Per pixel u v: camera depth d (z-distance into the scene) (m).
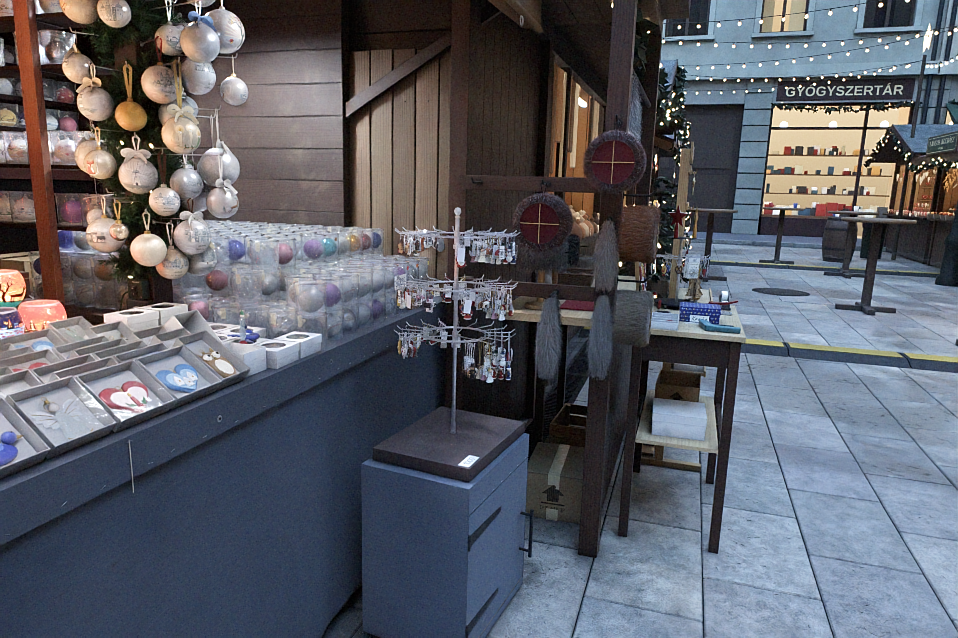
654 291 6.858
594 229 5.813
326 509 1.887
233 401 1.417
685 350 2.405
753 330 6.626
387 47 2.799
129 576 1.199
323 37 2.745
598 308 2.234
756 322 7.040
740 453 3.475
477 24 2.507
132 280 1.940
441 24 2.709
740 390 4.586
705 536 2.624
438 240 2.012
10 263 2.515
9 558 0.977
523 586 2.263
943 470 3.323
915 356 5.468
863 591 2.286
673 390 2.773
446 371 2.576
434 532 1.810
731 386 2.369
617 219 2.197
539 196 2.166
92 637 1.123
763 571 2.390
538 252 2.213
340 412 1.903
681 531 2.659
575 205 7.057
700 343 2.384
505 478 1.980
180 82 1.760
